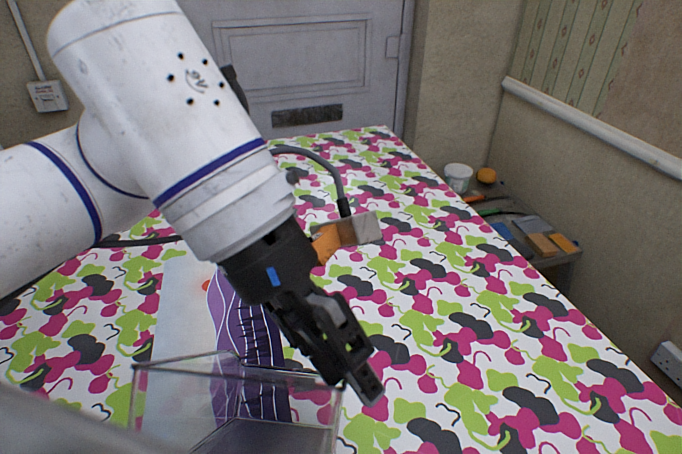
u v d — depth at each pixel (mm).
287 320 347
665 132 1244
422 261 908
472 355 714
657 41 1219
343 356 314
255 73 1633
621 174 1405
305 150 399
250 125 327
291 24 1577
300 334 381
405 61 1790
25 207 310
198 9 1458
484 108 1905
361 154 1314
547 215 1764
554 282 1795
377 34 1697
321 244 370
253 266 321
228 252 317
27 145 340
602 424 618
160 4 294
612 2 1328
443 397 651
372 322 771
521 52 1741
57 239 331
